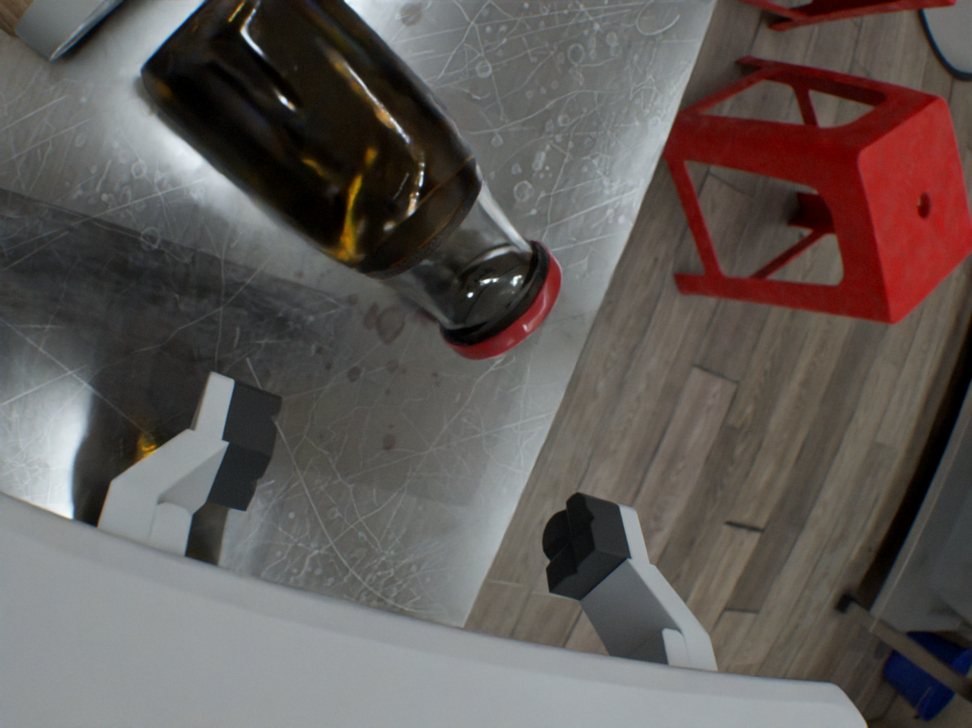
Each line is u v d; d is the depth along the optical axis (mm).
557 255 284
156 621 87
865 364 1584
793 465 1576
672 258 1284
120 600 86
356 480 279
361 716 93
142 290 229
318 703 91
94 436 236
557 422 1288
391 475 284
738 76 1230
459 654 107
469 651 109
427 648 105
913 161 848
